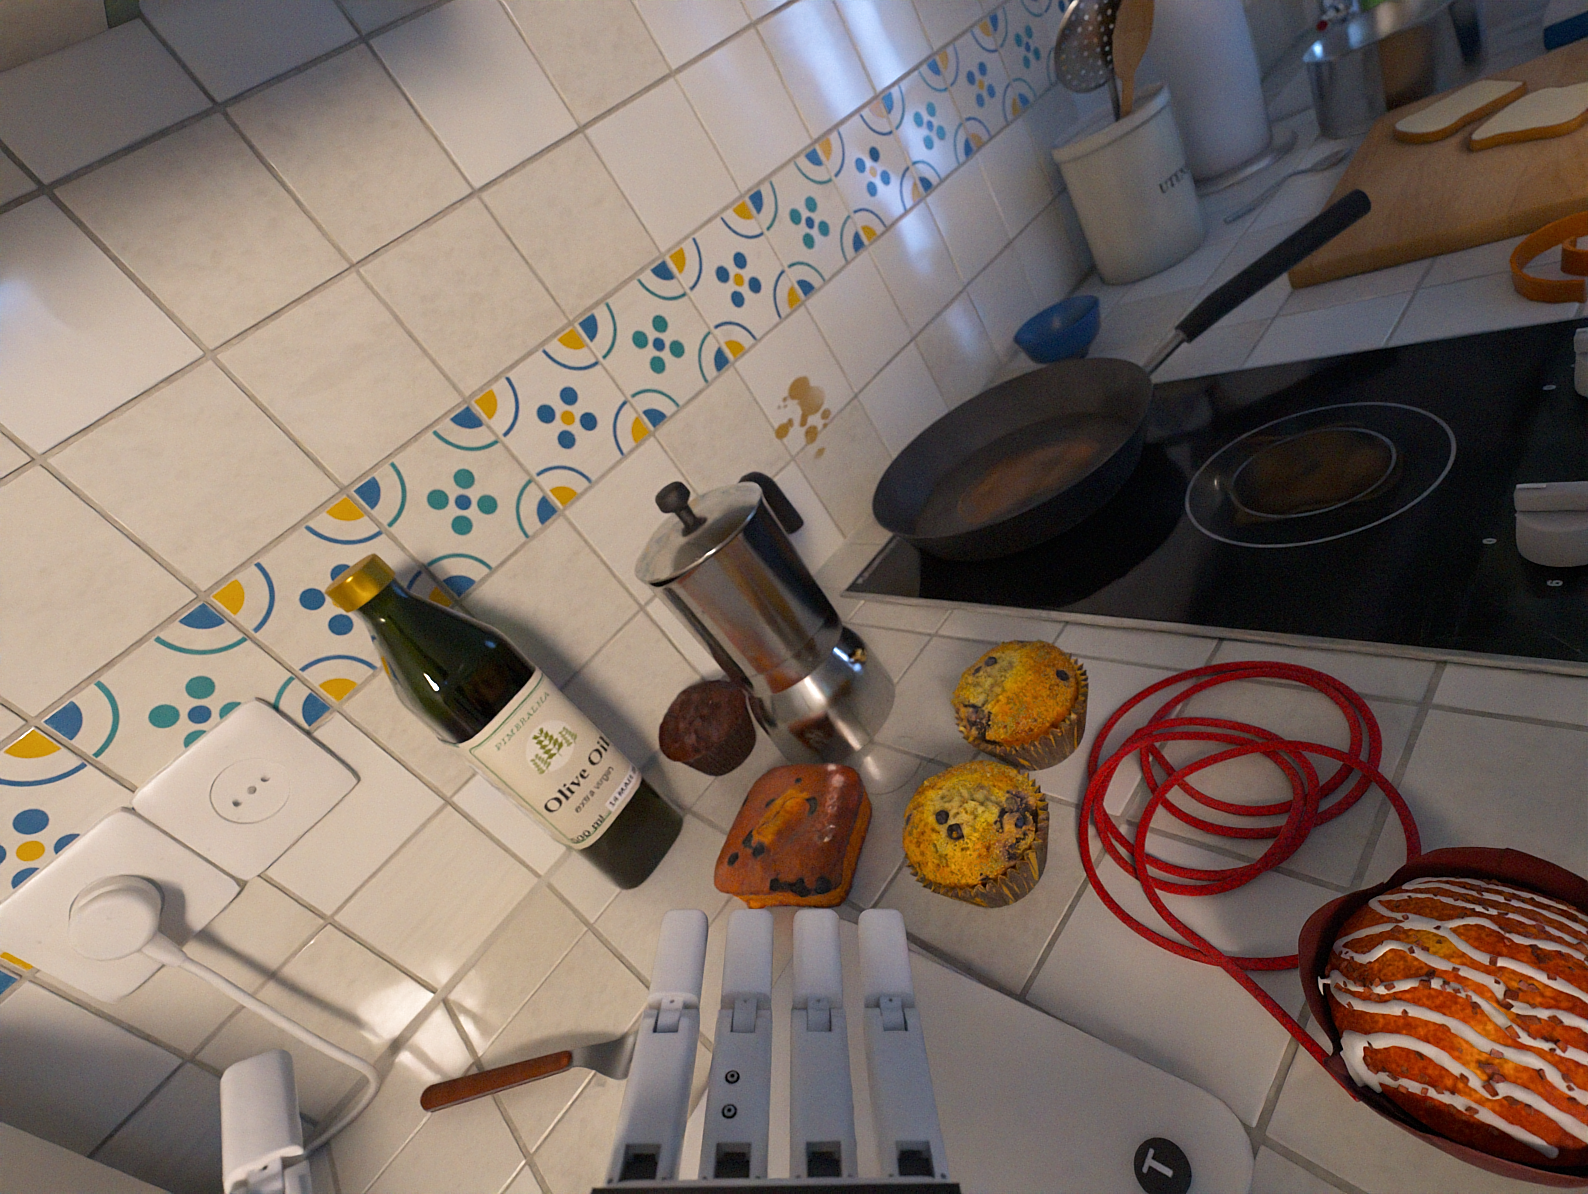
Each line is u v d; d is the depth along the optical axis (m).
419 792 0.550
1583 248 0.528
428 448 0.537
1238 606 0.444
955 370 0.849
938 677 0.546
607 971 0.499
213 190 0.456
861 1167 0.312
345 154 0.495
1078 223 0.962
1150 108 0.785
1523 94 0.689
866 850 0.461
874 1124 0.187
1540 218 0.559
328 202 0.491
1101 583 0.521
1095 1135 0.279
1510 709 0.332
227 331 0.465
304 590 0.499
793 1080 0.193
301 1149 0.171
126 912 0.427
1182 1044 0.303
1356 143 0.854
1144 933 0.337
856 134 0.742
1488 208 0.586
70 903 0.436
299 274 0.485
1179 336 0.618
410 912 0.553
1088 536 0.567
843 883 0.435
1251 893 0.331
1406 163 0.711
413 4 0.511
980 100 0.840
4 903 0.420
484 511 0.562
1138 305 0.835
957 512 0.683
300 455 0.492
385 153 0.508
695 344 0.655
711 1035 0.420
